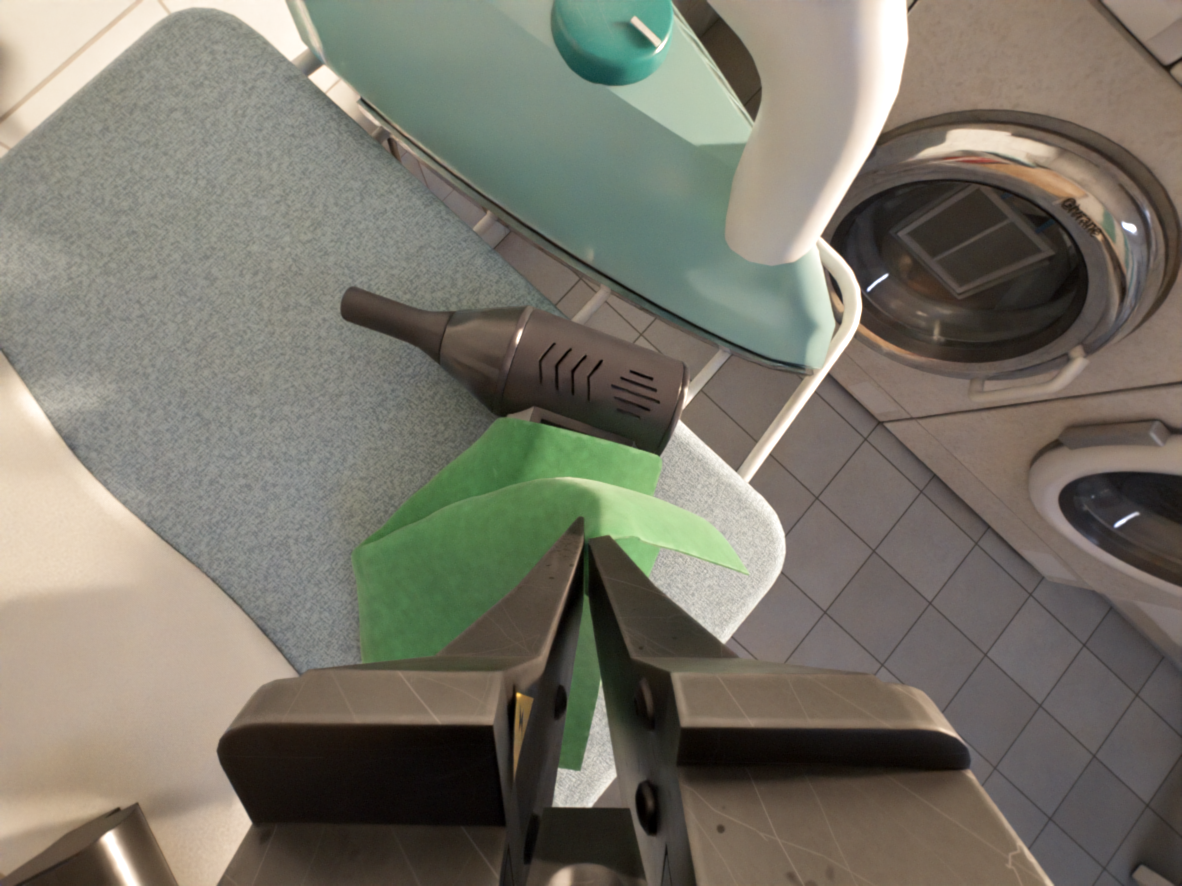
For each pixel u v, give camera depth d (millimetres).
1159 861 1184
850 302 242
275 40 406
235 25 201
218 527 191
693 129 157
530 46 155
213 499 191
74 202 191
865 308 864
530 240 222
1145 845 1183
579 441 165
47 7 290
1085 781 1175
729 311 203
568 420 168
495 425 177
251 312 196
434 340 171
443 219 205
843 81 109
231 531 191
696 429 1119
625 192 173
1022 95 505
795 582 1126
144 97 195
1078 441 757
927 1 500
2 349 186
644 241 186
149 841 168
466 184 219
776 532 214
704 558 131
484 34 156
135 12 323
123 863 159
